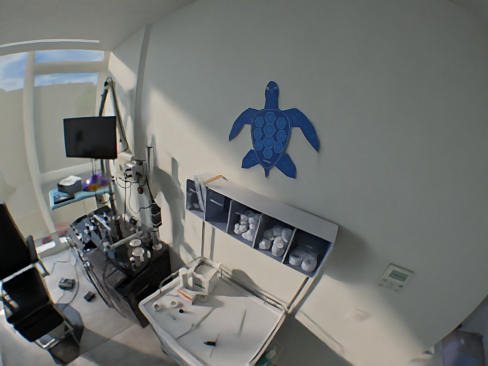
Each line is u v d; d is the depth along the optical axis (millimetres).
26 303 469
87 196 1498
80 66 1311
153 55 946
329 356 684
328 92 484
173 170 1053
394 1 217
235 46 620
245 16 549
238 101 686
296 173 623
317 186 587
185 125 900
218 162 826
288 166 628
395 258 445
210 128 805
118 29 877
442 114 268
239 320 736
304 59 492
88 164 1790
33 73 863
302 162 600
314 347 740
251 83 632
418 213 380
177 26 769
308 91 521
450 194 293
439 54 204
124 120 1301
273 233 608
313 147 558
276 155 645
